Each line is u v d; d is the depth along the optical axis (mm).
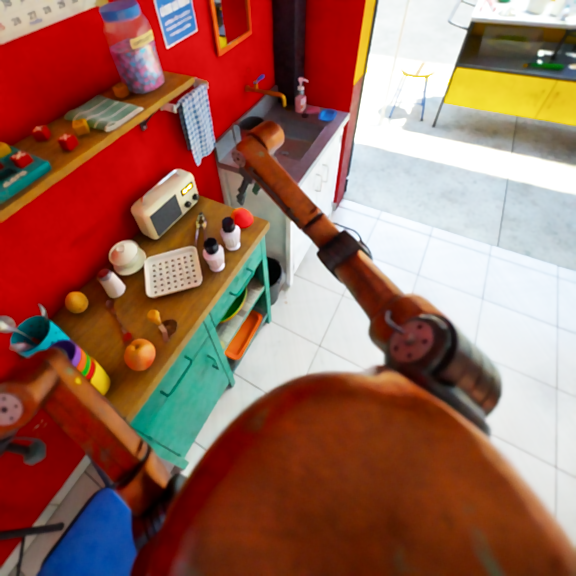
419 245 2145
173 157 1301
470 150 2737
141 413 950
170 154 1281
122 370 920
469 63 2564
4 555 1231
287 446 307
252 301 1514
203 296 1055
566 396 1513
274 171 795
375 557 253
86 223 1050
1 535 1059
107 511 1035
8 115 763
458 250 2093
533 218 2210
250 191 1608
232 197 1722
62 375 554
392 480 283
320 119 1700
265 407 341
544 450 1390
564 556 248
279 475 293
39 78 793
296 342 1791
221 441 331
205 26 1213
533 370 1597
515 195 2361
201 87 1211
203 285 1083
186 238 1227
